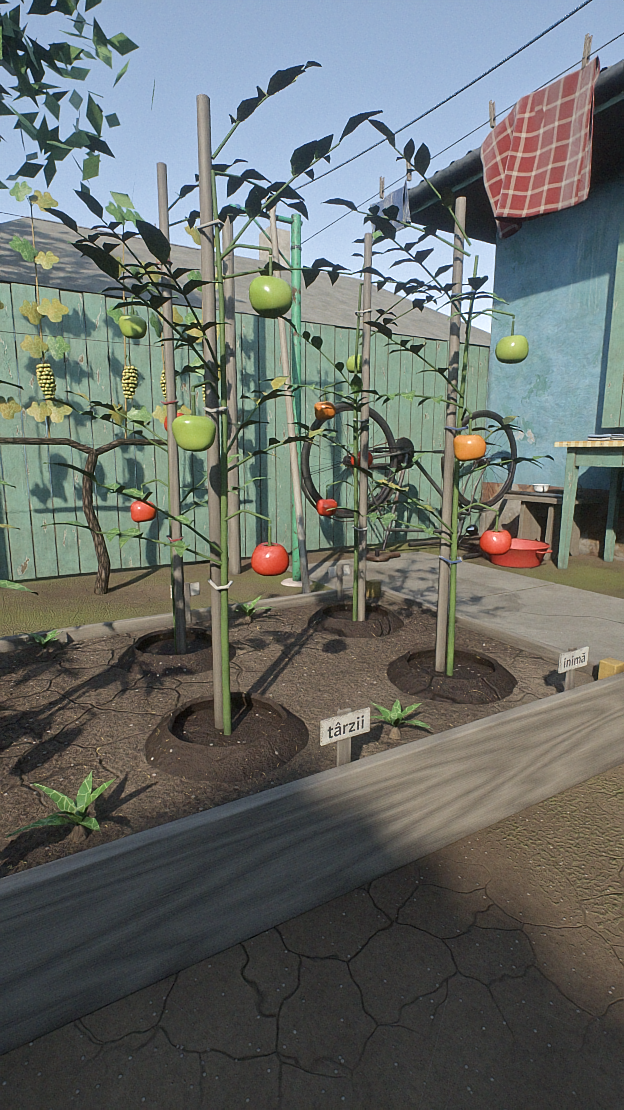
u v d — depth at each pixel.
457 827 0.995
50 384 2.420
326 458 3.749
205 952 0.765
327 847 0.847
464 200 1.151
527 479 4.141
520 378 4.119
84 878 0.662
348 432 3.807
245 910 0.788
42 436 2.874
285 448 3.586
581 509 3.784
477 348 4.274
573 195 1.432
